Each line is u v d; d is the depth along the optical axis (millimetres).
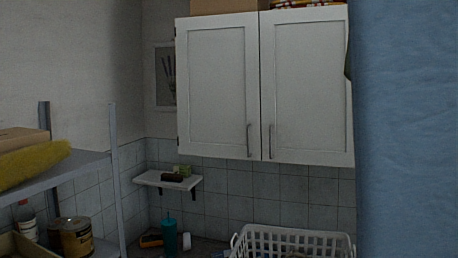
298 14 1070
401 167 213
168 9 1616
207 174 1561
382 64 215
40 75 1040
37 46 1027
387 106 215
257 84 1127
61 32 1136
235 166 1508
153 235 1535
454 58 200
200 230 1586
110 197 1379
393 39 212
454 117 201
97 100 1334
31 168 642
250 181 1484
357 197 225
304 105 1079
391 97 214
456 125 200
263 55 1116
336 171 1348
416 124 210
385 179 217
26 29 980
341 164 1037
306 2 1106
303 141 1084
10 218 870
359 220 225
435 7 203
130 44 1574
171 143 1626
